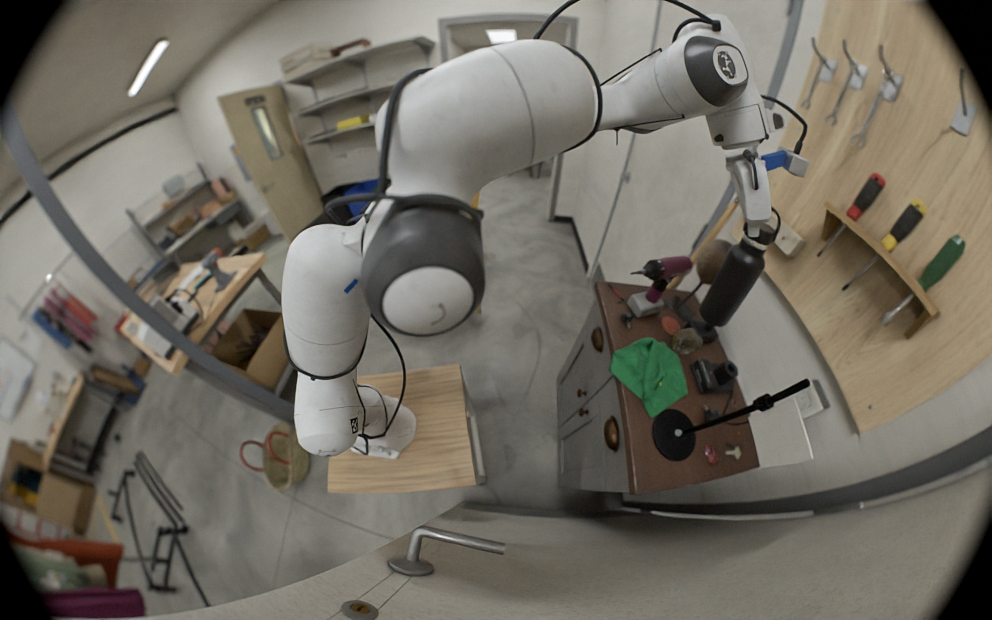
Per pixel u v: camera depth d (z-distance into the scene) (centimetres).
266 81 126.0
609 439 51.3
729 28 8.3
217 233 244.8
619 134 121.9
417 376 71.8
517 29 280.8
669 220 83.3
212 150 170.6
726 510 37.0
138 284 109.5
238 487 83.1
